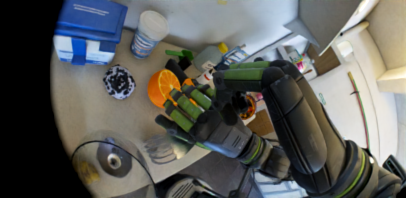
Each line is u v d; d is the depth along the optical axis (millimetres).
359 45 1192
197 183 546
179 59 383
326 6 264
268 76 55
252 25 514
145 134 169
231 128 151
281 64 71
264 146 168
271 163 160
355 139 1056
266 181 1191
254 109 495
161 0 215
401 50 458
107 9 83
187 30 374
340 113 1270
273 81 54
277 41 799
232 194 127
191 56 425
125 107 153
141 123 174
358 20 1025
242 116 504
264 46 797
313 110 55
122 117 136
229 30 485
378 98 949
